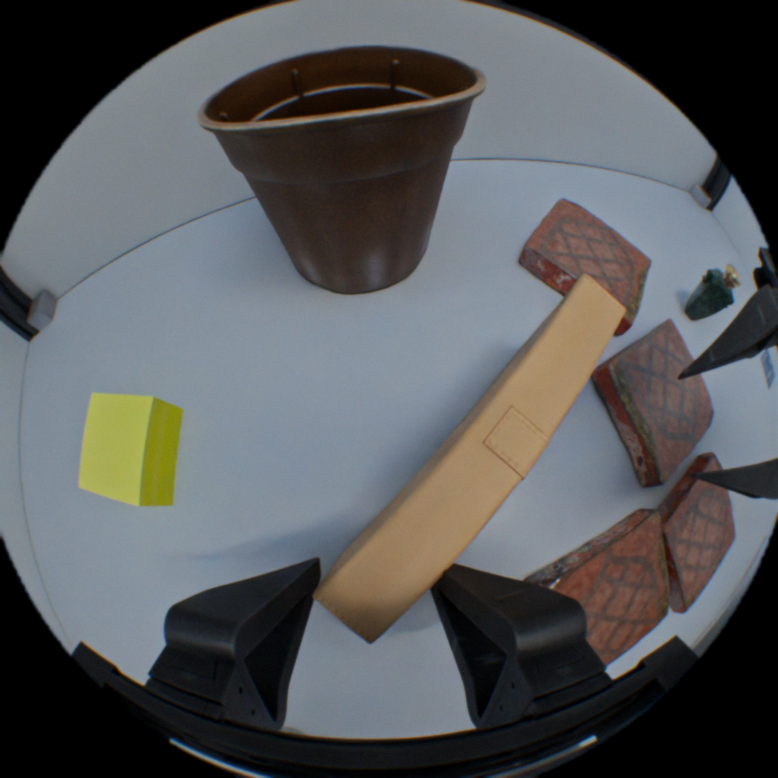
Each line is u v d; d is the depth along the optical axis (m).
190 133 0.186
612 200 0.295
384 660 0.174
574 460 0.211
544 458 0.212
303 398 0.226
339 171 0.124
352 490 0.208
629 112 0.203
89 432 0.178
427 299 0.247
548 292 0.251
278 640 0.083
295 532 0.200
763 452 0.199
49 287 0.240
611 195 0.299
